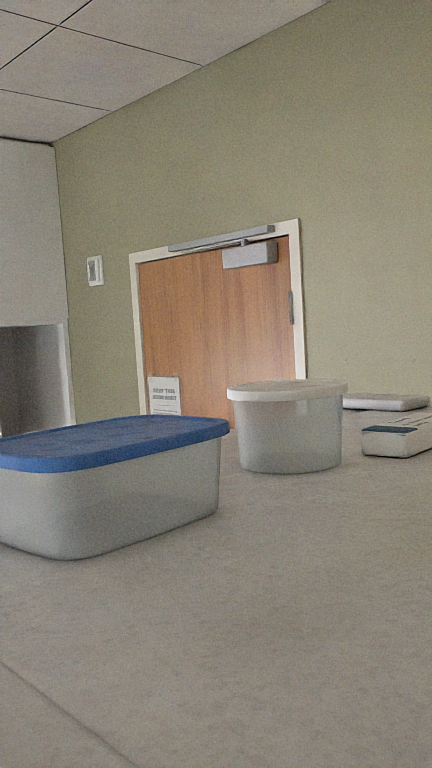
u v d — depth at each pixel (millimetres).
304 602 329
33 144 3350
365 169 2079
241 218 2497
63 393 3572
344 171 2137
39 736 234
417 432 652
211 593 347
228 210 2543
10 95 2742
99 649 294
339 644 286
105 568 394
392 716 233
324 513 477
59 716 245
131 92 2782
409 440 641
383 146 2025
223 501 526
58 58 2404
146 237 2940
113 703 251
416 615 309
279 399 591
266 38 2320
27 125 3135
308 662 272
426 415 728
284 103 2290
